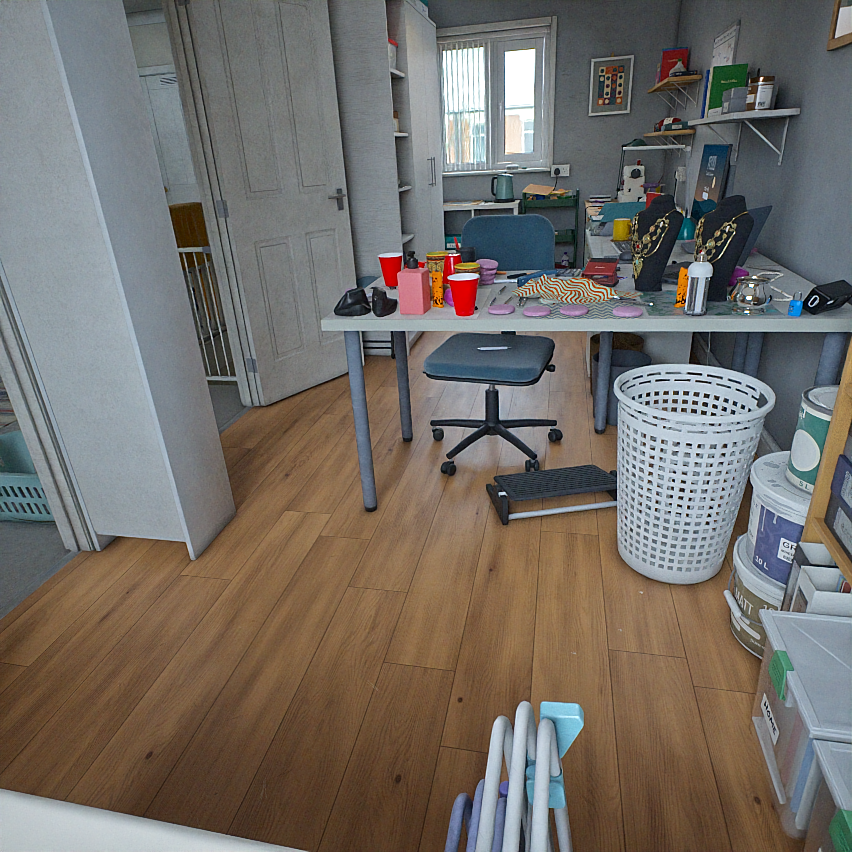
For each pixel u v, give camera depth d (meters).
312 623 1.671
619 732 1.308
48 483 1.943
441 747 1.300
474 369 2.212
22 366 1.776
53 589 1.876
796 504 1.260
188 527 1.927
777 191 2.305
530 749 0.540
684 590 1.705
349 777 1.249
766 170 2.439
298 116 2.931
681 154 4.220
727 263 1.671
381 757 1.287
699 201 2.586
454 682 1.457
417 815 1.170
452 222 5.458
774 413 2.249
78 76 1.426
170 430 1.818
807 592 1.116
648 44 4.595
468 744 1.303
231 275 2.910
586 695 1.401
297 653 1.573
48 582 1.910
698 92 3.744
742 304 1.583
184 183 5.844
